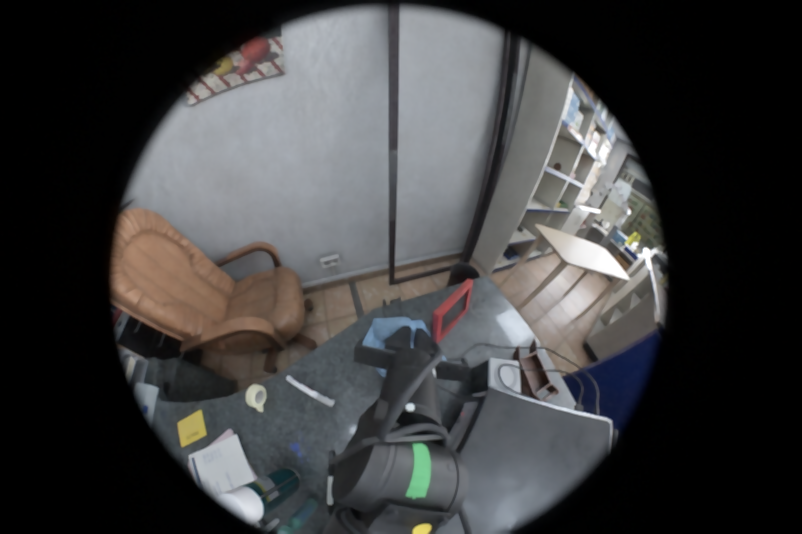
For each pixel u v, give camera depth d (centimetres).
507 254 171.4
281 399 31.2
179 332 42.3
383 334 36.5
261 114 46.0
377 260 147.0
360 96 55.9
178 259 50.8
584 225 201.2
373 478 5.0
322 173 80.9
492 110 71.6
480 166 105.3
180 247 53.0
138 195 31.1
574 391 61.2
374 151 80.9
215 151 46.8
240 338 65.8
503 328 45.5
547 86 41.9
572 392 62.5
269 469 19.6
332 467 22.1
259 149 57.8
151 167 29.1
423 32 32.4
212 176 54.2
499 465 13.4
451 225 144.2
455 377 18.8
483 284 57.4
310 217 98.0
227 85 27.4
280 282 90.0
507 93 58.0
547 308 134.3
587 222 198.1
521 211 106.6
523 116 69.5
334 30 26.4
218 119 37.1
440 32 32.2
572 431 11.7
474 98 64.8
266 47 22.4
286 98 45.4
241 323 52.5
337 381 35.8
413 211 121.2
